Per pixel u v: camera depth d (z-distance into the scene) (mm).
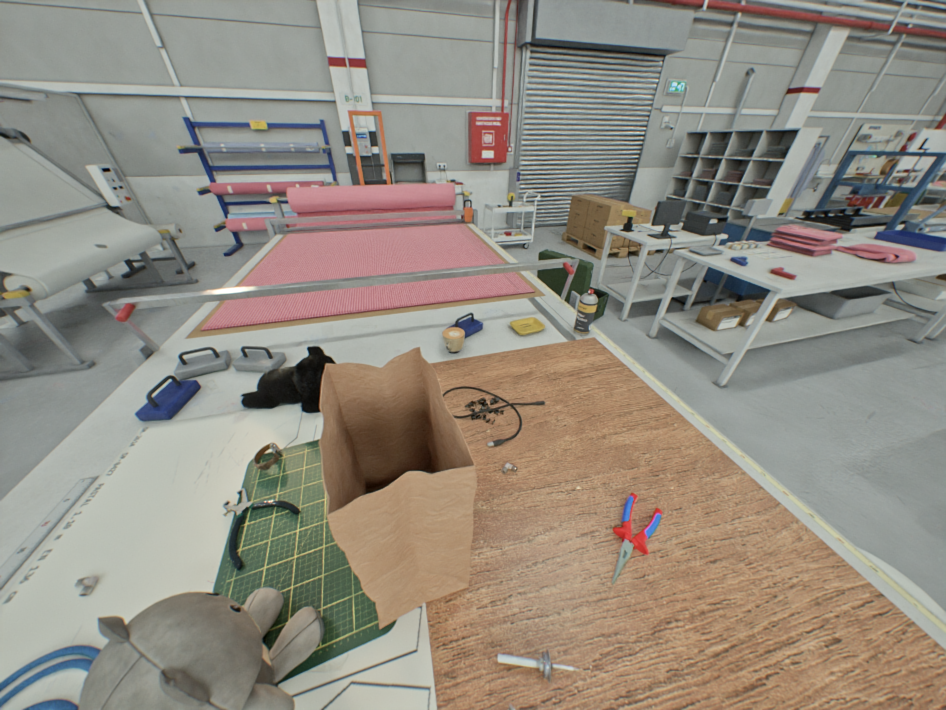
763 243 2593
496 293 1555
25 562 566
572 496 674
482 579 546
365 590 404
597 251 4702
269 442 792
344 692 434
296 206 2699
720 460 752
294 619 463
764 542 598
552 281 2918
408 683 441
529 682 442
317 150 4650
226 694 315
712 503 663
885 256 2155
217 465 736
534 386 977
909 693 435
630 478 711
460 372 1034
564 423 849
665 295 2607
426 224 2851
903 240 2568
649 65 5394
